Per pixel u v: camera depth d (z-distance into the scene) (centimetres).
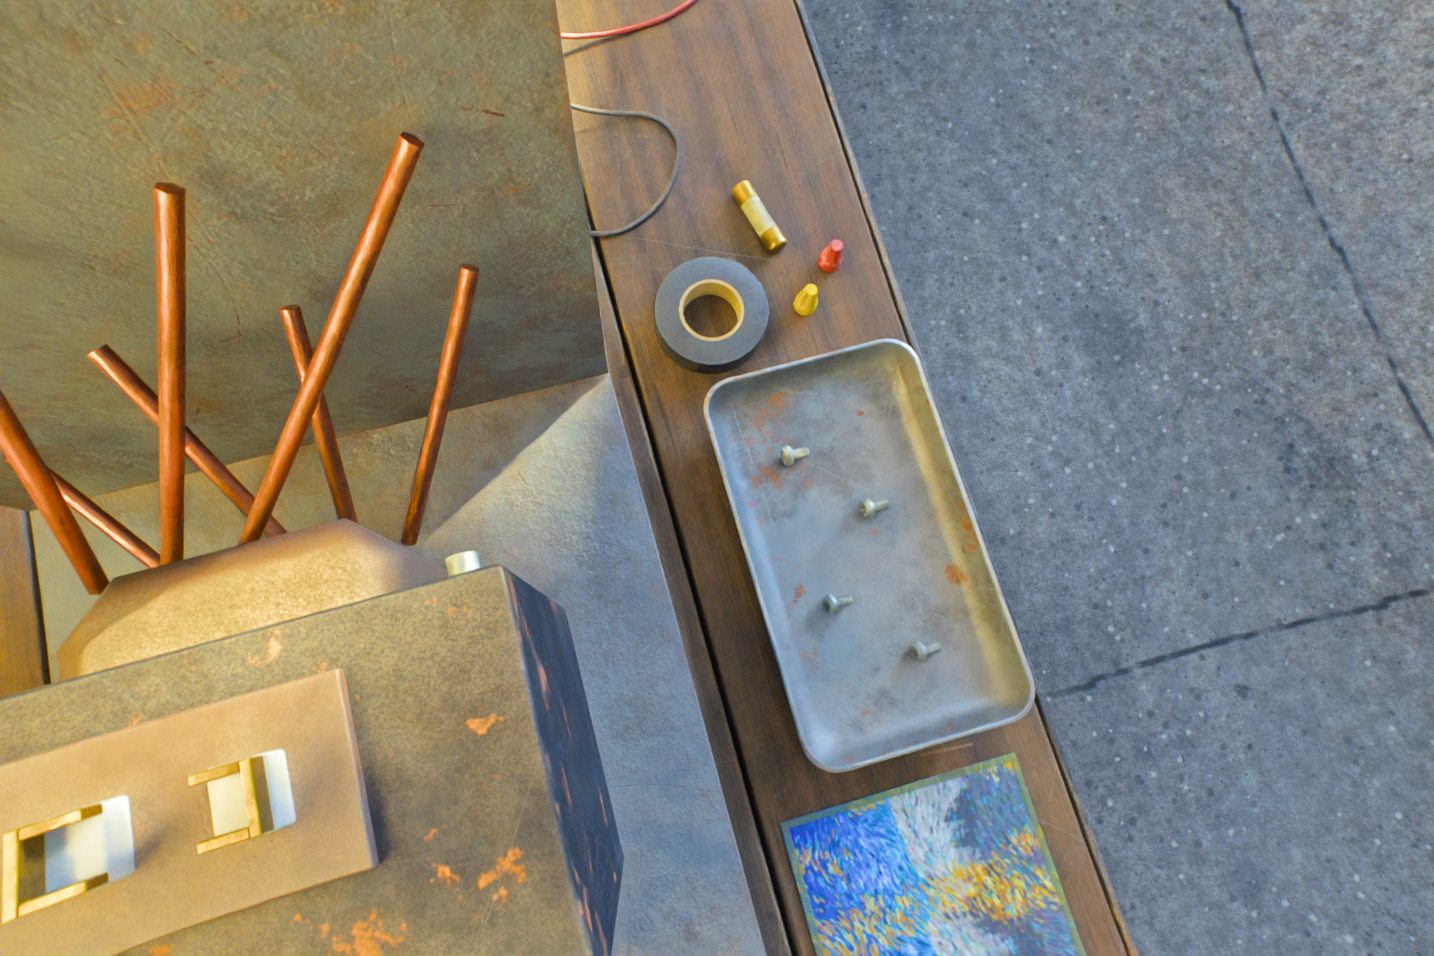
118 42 22.0
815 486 54.7
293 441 32.8
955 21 169.1
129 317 33.5
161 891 26.1
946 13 169.4
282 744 27.0
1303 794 141.6
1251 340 157.8
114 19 21.4
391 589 33.5
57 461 44.5
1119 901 136.8
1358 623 147.8
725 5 63.1
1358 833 140.8
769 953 50.0
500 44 25.1
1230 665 145.3
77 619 49.1
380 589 33.2
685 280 56.4
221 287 33.2
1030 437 152.1
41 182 25.8
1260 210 163.3
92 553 33.1
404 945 26.6
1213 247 161.3
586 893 29.0
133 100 23.7
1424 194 164.8
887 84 165.6
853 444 55.4
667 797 48.4
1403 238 163.0
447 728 27.9
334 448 37.1
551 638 38.3
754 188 60.2
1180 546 149.2
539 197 33.0
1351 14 172.0
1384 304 160.2
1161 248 160.9
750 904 47.5
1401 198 164.6
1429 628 148.1
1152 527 149.7
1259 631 146.7
